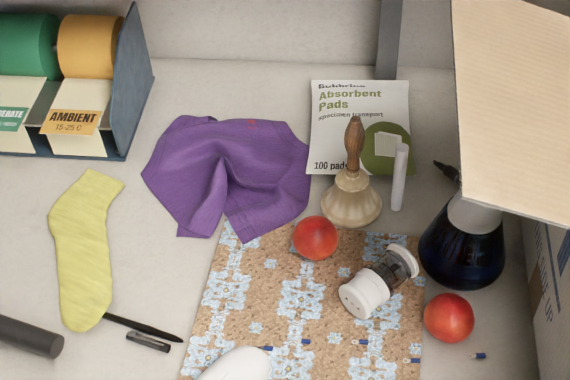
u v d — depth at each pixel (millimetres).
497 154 562
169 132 1087
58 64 1118
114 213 991
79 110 1025
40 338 816
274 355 833
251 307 877
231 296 888
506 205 529
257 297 886
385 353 827
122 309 888
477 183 535
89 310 871
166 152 1040
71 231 962
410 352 827
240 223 956
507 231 938
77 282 907
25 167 1057
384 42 1084
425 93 1121
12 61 1062
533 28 693
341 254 922
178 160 1035
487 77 621
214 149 1046
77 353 851
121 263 934
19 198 1017
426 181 1002
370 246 928
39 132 999
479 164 548
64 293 898
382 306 869
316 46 1170
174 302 891
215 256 930
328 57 1184
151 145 1075
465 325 807
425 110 1096
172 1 1137
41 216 993
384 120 1038
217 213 968
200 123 1058
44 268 935
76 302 886
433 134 1061
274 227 954
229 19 1150
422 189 992
